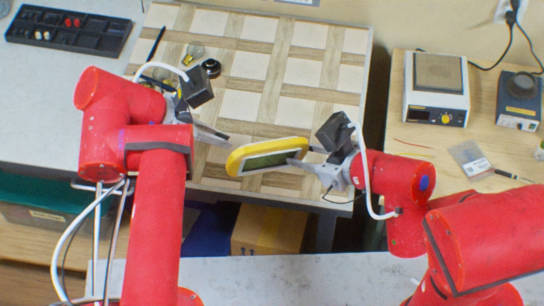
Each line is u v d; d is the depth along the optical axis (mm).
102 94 1254
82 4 1990
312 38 1928
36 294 2466
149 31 1931
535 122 1804
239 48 1901
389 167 1363
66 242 2348
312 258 1658
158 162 1181
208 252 2248
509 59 1990
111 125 1238
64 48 1875
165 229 1084
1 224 2381
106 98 1257
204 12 1977
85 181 1768
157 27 1940
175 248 1077
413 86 1827
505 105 1824
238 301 1592
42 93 1801
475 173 1754
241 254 2255
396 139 1814
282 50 1900
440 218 995
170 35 1923
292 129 1749
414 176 1326
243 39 1920
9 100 1786
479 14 1885
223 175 1667
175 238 1089
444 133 1832
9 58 1868
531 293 1616
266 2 1968
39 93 1801
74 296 2466
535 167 1776
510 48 1958
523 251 979
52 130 1735
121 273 1625
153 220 1090
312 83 1836
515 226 978
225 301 1591
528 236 978
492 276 985
